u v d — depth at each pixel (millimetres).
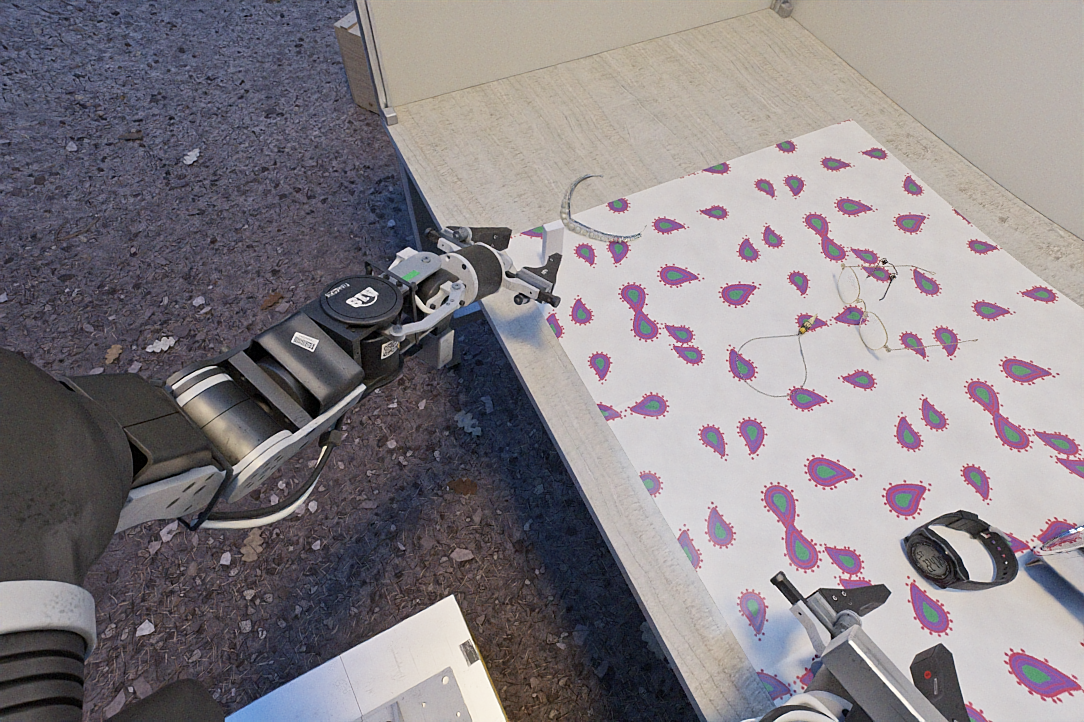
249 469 390
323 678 785
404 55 896
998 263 835
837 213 873
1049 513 651
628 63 1043
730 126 966
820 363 737
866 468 667
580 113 968
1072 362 753
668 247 826
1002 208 892
